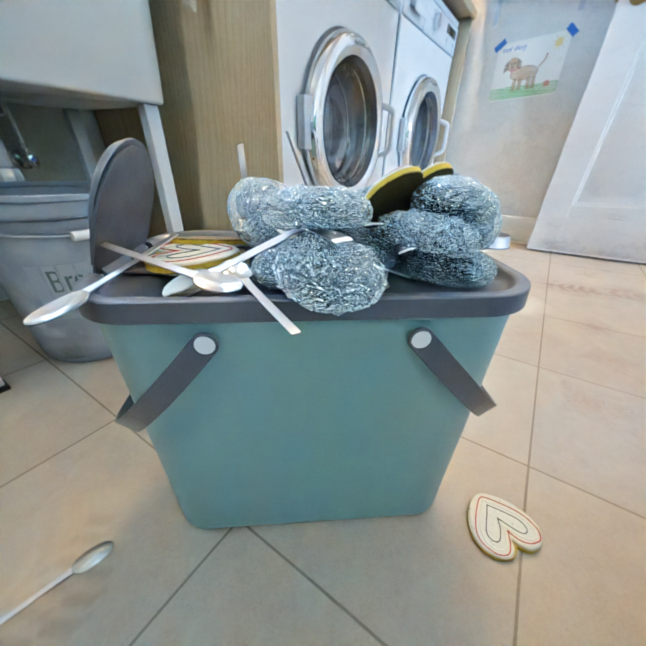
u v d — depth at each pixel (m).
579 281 1.253
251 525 0.411
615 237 1.439
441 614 0.347
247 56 0.673
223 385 0.278
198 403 0.287
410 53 1.219
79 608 0.349
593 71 1.284
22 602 0.354
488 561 0.392
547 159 1.583
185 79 0.792
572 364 0.760
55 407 0.609
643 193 1.342
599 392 0.672
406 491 0.393
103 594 0.359
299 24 0.741
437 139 1.625
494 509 0.438
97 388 0.657
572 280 1.262
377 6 0.966
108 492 0.461
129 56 0.640
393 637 0.330
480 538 0.405
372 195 0.257
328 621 0.339
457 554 0.397
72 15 0.558
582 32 1.370
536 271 1.353
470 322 0.261
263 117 0.711
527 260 1.490
